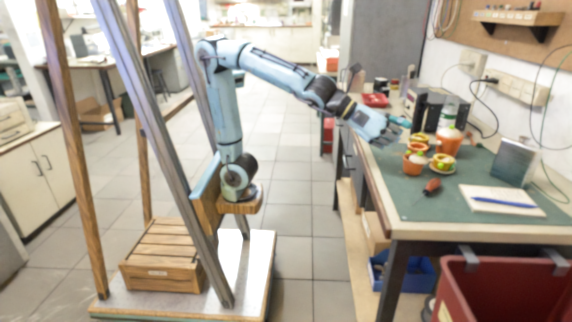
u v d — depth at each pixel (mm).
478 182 777
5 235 1539
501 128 1079
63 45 827
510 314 683
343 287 1560
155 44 4254
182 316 1233
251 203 1123
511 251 657
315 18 6500
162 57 4691
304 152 2979
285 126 3606
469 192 722
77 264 1699
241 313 1241
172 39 5615
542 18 809
